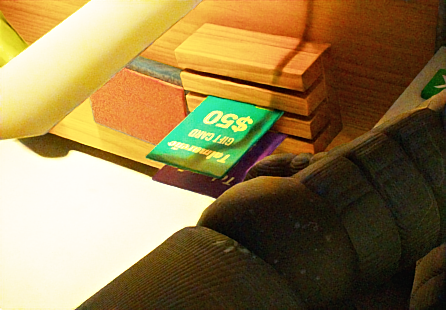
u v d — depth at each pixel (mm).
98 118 726
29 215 751
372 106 586
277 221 119
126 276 117
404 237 128
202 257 116
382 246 125
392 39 549
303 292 118
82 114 760
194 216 723
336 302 121
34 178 787
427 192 128
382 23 546
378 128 135
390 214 126
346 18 559
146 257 121
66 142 819
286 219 120
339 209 124
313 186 125
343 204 125
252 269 115
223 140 570
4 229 743
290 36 591
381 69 565
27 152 816
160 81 663
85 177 778
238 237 119
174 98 663
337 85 592
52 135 830
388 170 128
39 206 758
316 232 121
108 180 771
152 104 680
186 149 569
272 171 182
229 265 115
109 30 390
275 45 586
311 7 568
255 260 116
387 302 181
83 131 772
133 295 112
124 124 712
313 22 574
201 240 118
